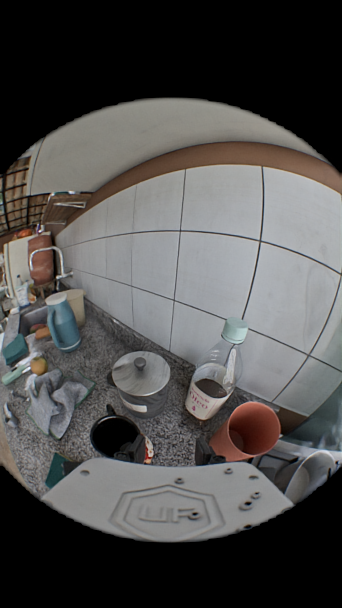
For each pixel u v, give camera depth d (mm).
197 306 291
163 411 312
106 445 144
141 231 306
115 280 445
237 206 166
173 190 213
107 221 371
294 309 172
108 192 330
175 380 405
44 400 204
